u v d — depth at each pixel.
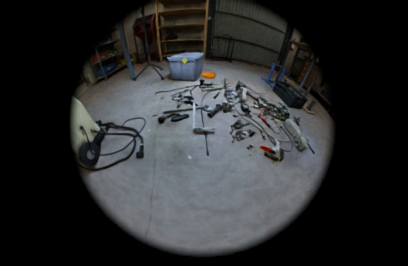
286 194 0.305
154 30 1.501
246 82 1.186
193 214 0.280
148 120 0.610
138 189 0.320
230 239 0.202
